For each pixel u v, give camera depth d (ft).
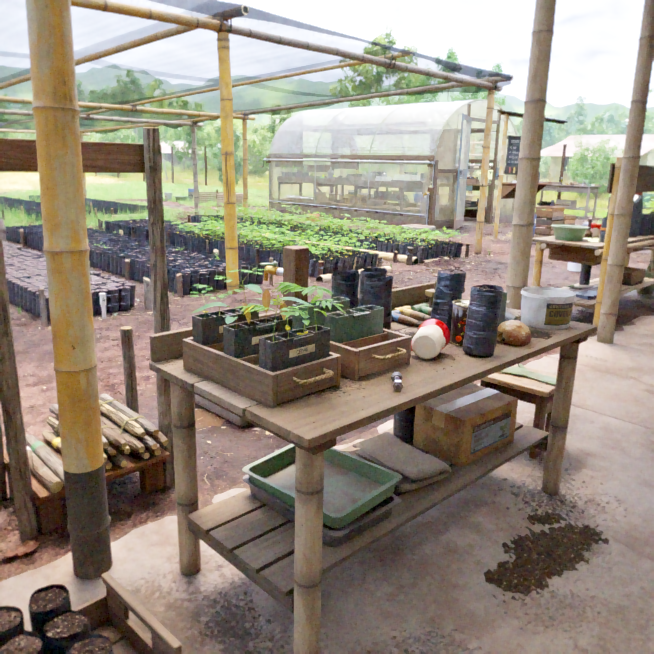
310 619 4.240
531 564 5.750
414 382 4.694
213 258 19.827
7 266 17.544
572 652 4.706
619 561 5.832
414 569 5.654
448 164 38.564
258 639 4.767
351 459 5.626
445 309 5.983
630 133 12.151
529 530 6.310
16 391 5.574
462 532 6.251
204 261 19.307
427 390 4.533
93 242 23.038
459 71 21.593
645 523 6.479
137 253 20.482
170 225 29.652
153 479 6.830
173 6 13.390
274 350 4.117
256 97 29.249
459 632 4.891
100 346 12.158
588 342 13.344
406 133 47.654
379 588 5.386
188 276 16.847
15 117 38.558
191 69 22.005
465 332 5.429
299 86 26.006
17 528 6.097
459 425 6.122
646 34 11.626
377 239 26.225
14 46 17.958
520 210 9.662
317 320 5.251
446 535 6.193
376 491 5.014
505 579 5.534
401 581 5.485
